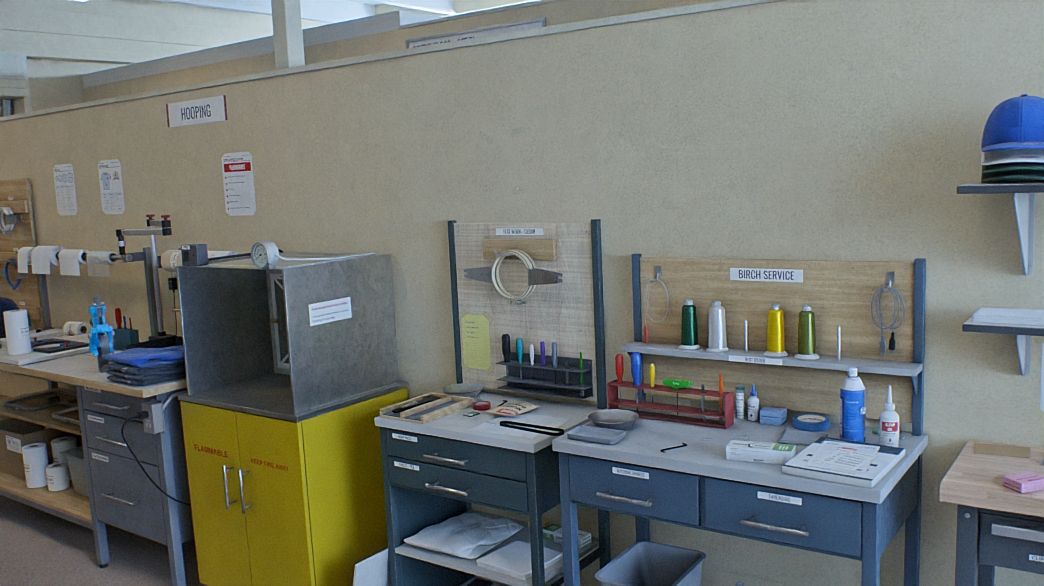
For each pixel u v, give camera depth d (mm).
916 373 2362
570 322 3069
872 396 2515
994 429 2377
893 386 2478
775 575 2799
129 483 3752
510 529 3189
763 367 2691
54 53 8962
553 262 3077
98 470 3890
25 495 4350
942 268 2402
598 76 2927
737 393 2689
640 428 2652
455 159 3314
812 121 2550
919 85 2374
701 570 2750
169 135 4306
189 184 4264
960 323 2393
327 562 3264
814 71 2528
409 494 3205
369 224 3610
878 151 2457
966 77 2305
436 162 3368
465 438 2837
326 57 7269
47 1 8901
